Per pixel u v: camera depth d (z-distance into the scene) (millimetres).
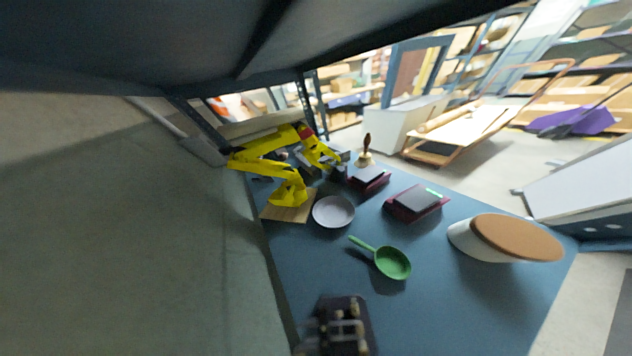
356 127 3045
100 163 139
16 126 105
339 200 350
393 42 240
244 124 610
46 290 73
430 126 1240
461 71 1426
